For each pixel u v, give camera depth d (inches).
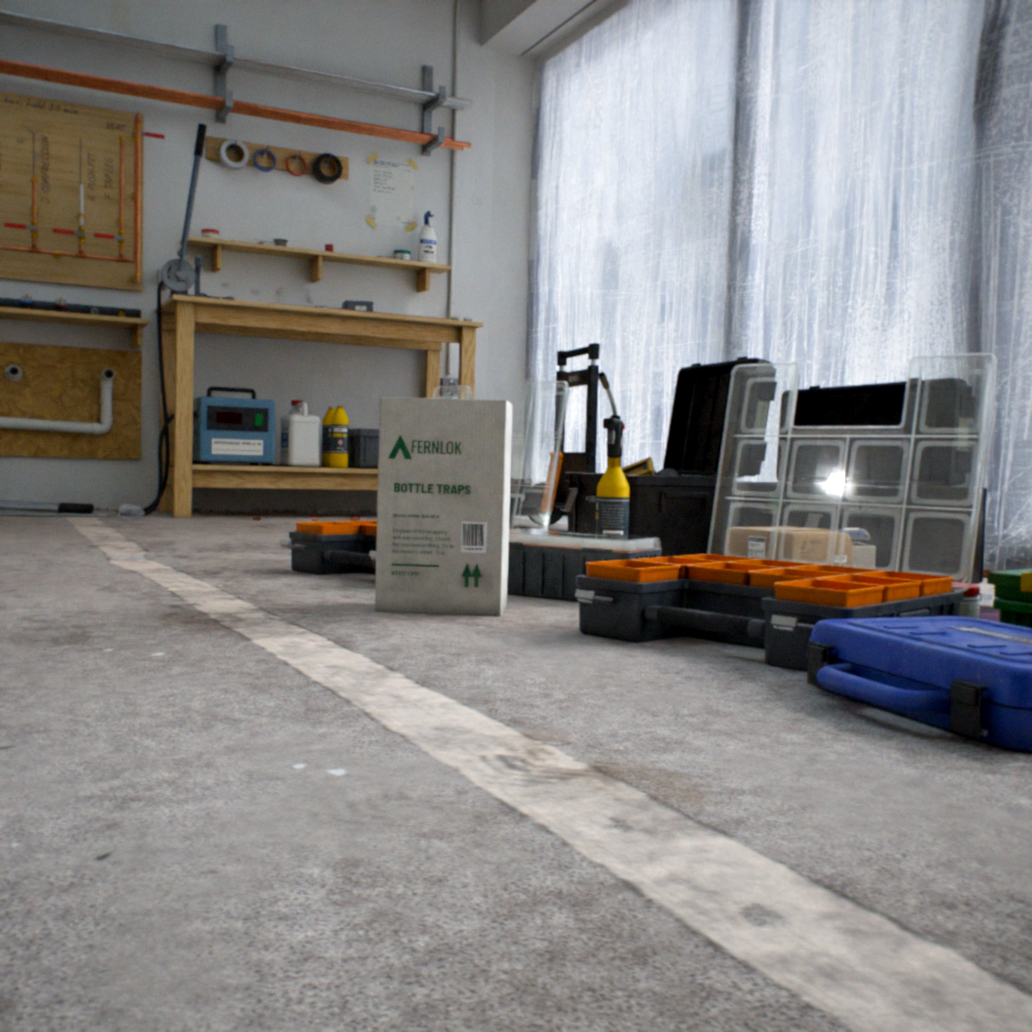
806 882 27.12
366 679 50.15
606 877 27.00
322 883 26.13
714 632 63.96
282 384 194.08
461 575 71.89
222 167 188.06
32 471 177.77
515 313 212.58
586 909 25.04
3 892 25.26
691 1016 20.39
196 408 175.07
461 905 25.06
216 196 187.85
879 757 39.18
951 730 43.21
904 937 24.16
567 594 80.66
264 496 193.68
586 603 64.84
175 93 178.05
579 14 190.57
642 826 30.87
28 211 175.17
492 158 209.01
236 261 189.75
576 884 26.50
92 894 25.23
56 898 24.97
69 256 177.95
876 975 22.31
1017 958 23.36
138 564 98.51
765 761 38.13
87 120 178.20
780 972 22.27
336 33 195.29
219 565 99.56
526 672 52.89
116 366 181.68
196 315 170.23
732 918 24.82
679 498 119.34
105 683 47.89
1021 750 40.48
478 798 32.97
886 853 29.38
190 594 78.62
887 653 46.39
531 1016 20.20
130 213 181.53
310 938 23.17
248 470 173.23
